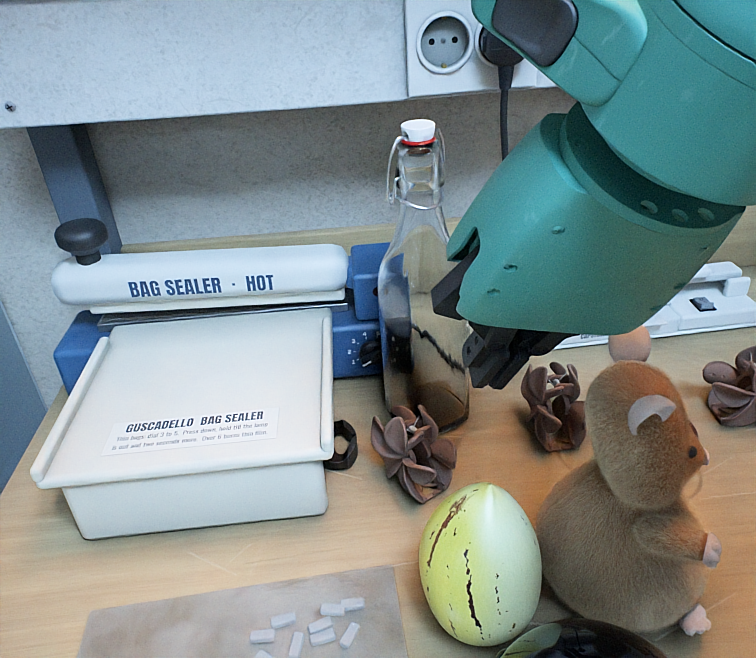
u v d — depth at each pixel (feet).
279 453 1.512
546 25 0.758
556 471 1.736
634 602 1.259
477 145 2.369
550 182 0.837
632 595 1.263
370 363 2.011
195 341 1.926
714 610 1.391
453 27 1.802
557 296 0.987
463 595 1.215
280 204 2.433
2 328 2.500
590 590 1.282
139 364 1.845
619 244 0.887
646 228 0.809
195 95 1.854
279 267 1.946
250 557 1.566
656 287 0.992
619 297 1.002
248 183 2.384
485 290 0.978
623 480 1.182
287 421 1.599
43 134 2.059
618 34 0.694
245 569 1.539
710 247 0.928
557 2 0.730
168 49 1.788
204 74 1.827
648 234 0.873
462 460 1.787
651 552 1.217
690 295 2.280
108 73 1.810
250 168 2.356
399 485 1.724
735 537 1.538
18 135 2.248
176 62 1.806
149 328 2.003
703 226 0.814
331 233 2.384
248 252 1.985
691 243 0.906
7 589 1.541
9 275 2.511
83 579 1.548
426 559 1.268
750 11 0.600
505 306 1.011
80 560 1.594
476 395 2.014
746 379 1.824
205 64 1.814
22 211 2.385
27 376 2.648
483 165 2.410
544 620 1.390
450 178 2.426
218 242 2.373
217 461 1.506
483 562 1.203
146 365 1.839
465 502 1.245
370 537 1.591
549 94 2.295
